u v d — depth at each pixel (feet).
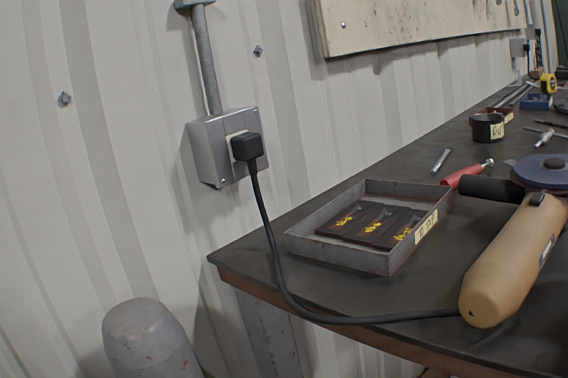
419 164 2.521
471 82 3.894
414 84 3.030
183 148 1.722
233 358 2.023
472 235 1.580
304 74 2.187
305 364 2.427
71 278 1.392
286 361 1.922
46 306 1.322
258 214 2.051
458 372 1.052
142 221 1.610
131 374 1.139
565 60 8.202
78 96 1.421
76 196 1.455
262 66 2.074
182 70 1.677
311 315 1.264
